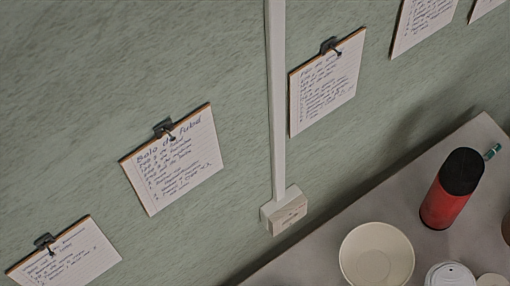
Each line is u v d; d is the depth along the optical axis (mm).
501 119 1903
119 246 966
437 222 1431
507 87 1645
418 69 1150
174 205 974
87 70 604
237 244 1308
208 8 644
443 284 1271
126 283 1101
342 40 881
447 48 1153
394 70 1084
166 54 663
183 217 1031
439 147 1534
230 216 1158
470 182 1233
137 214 919
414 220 1486
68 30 544
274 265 1452
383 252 1453
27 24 508
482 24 1163
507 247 1474
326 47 855
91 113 663
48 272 870
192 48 683
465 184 1240
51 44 545
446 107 1449
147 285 1173
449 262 1290
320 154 1191
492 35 1246
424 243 1472
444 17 1010
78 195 776
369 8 853
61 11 521
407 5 899
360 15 854
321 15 792
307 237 1470
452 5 991
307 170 1216
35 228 772
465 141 1539
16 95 568
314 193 1355
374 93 1113
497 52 1355
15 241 765
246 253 1395
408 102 1261
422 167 1519
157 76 684
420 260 1462
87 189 778
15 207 709
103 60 607
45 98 597
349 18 842
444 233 1479
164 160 829
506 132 2108
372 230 1432
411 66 1117
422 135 1511
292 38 795
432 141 1611
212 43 698
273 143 993
